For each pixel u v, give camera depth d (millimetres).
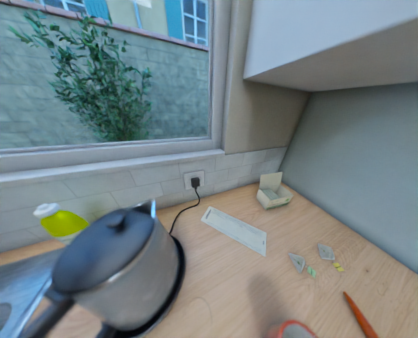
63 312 105
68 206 292
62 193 271
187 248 315
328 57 165
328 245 336
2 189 224
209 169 428
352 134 361
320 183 468
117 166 289
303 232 370
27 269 256
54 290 107
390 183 306
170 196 418
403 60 158
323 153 443
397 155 290
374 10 106
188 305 223
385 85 290
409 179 278
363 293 245
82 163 290
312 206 476
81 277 113
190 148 395
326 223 404
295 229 379
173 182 391
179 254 277
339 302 232
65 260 125
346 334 197
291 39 180
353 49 141
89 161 294
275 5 195
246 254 308
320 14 143
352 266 290
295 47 177
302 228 383
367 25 111
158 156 354
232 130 389
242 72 305
